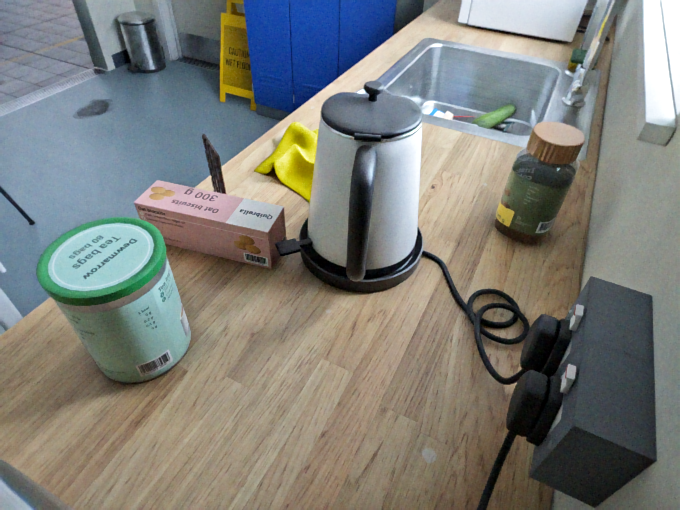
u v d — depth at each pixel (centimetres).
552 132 58.7
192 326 54.3
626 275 43.9
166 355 47.9
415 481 42.0
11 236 198.1
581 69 98.2
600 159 84.2
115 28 329.0
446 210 72.9
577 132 58.9
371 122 47.5
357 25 222.9
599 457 28.2
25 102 293.4
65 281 39.3
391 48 128.2
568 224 71.1
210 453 43.3
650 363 30.9
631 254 44.7
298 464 42.8
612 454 27.4
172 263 62.1
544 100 125.7
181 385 48.5
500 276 62.2
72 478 41.3
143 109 291.3
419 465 43.1
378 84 49.9
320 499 40.6
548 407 31.7
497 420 46.7
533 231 64.7
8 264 185.5
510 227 66.4
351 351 52.4
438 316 56.6
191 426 45.2
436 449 44.3
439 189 77.2
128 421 45.4
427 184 78.2
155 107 293.9
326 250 58.0
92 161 244.4
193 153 253.5
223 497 40.5
